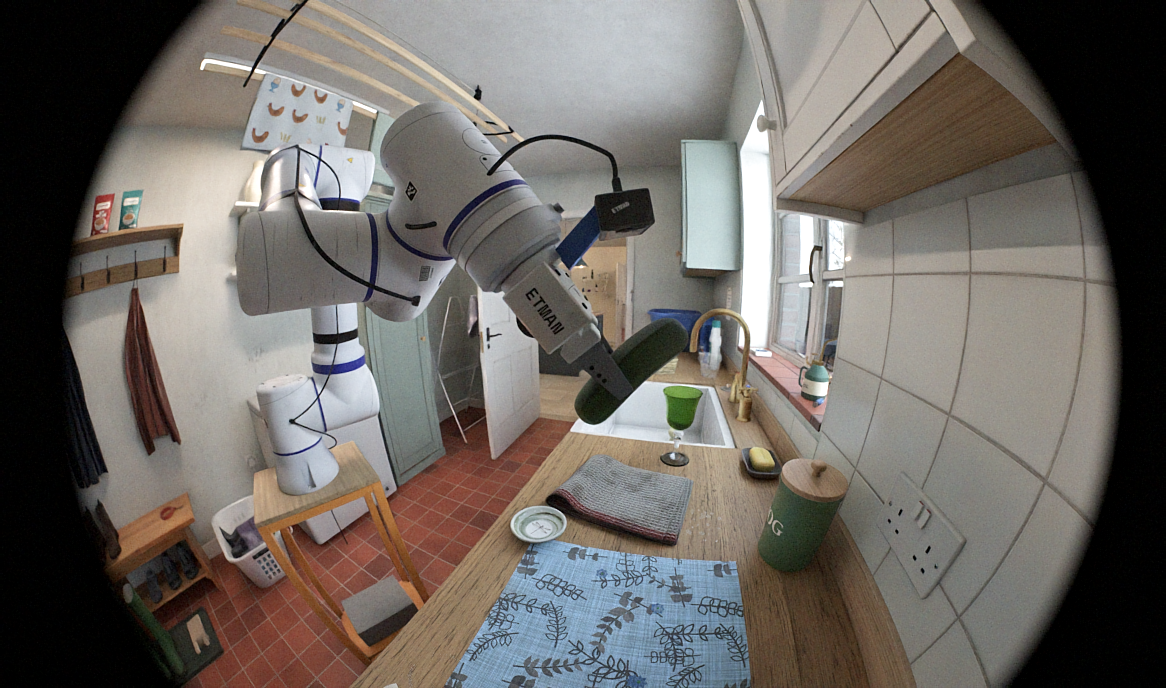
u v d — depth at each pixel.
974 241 0.125
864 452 0.335
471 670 0.215
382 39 0.422
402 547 0.716
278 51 0.344
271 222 0.150
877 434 0.310
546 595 0.341
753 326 1.358
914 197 0.212
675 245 2.417
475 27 0.696
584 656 0.250
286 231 0.161
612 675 0.224
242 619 0.426
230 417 0.947
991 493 0.092
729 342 1.606
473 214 0.213
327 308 0.557
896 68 0.068
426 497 1.741
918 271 0.228
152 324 0.423
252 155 0.796
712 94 1.179
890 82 0.081
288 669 0.369
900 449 0.252
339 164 0.457
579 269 7.720
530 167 2.373
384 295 0.278
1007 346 0.096
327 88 0.736
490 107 1.361
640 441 0.808
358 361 0.656
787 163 0.317
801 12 0.141
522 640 0.267
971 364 0.146
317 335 0.566
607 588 0.356
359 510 1.385
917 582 0.143
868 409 0.342
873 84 0.099
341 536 1.227
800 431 0.594
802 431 0.583
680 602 0.323
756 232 1.253
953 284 0.168
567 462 0.702
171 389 0.559
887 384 0.300
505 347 2.375
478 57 0.899
